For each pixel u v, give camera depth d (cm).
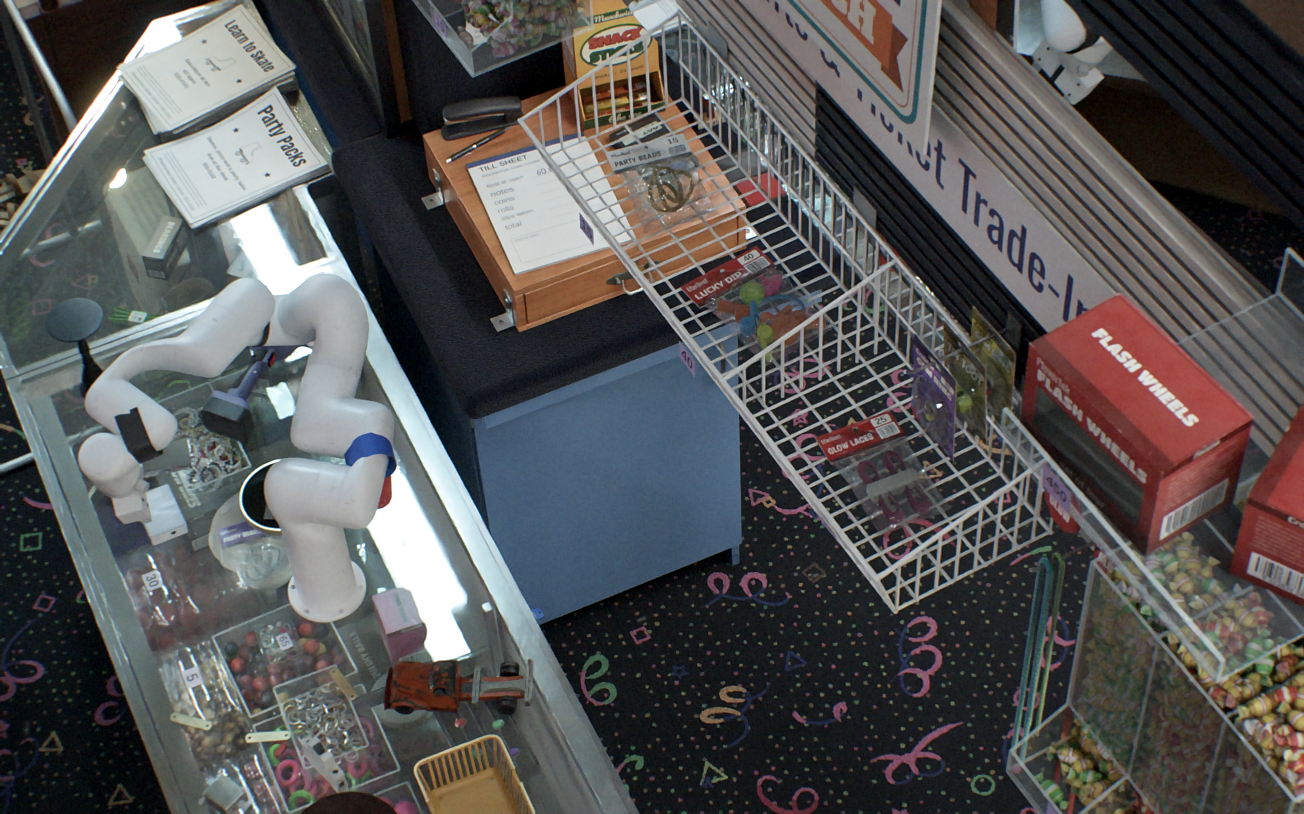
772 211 427.9
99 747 485.9
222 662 418.8
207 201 445.6
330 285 371.9
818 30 277.9
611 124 427.9
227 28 472.2
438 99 433.2
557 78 442.3
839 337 300.3
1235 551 199.7
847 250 308.7
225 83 462.7
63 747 486.2
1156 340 203.7
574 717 373.5
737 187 430.1
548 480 456.0
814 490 520.1
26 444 537.4
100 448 355.0
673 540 488.3
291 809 401.2
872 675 489.4
